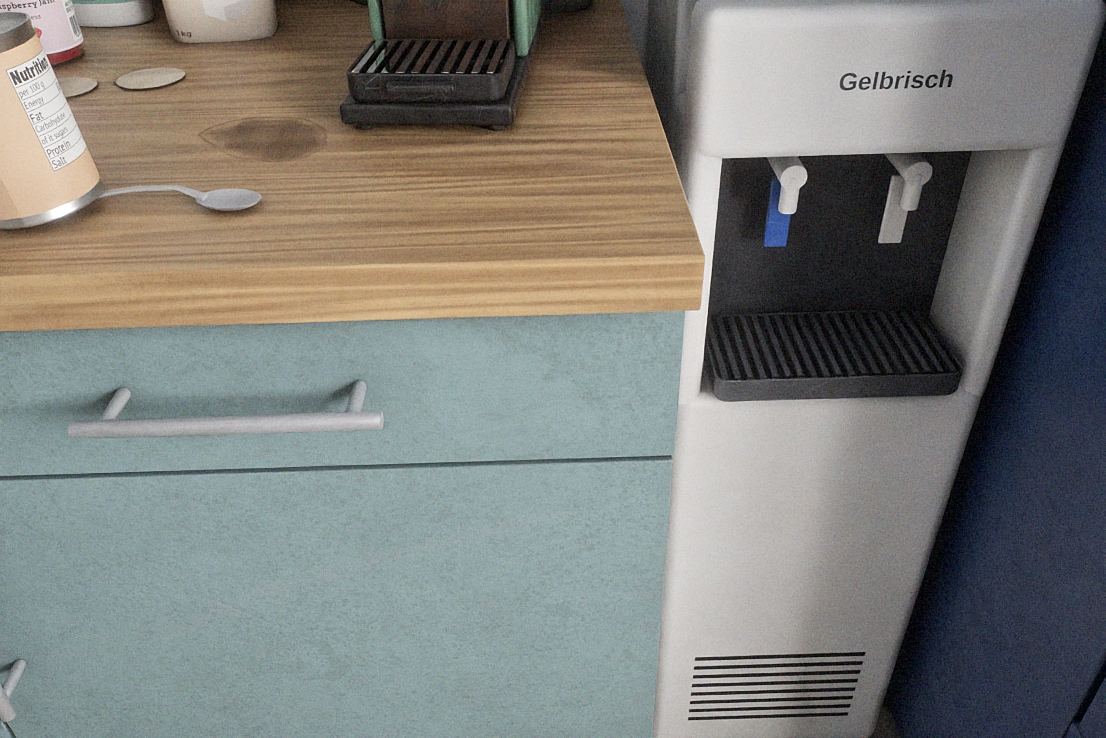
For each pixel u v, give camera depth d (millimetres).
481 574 731
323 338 596
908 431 914
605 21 910
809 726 1212
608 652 792
